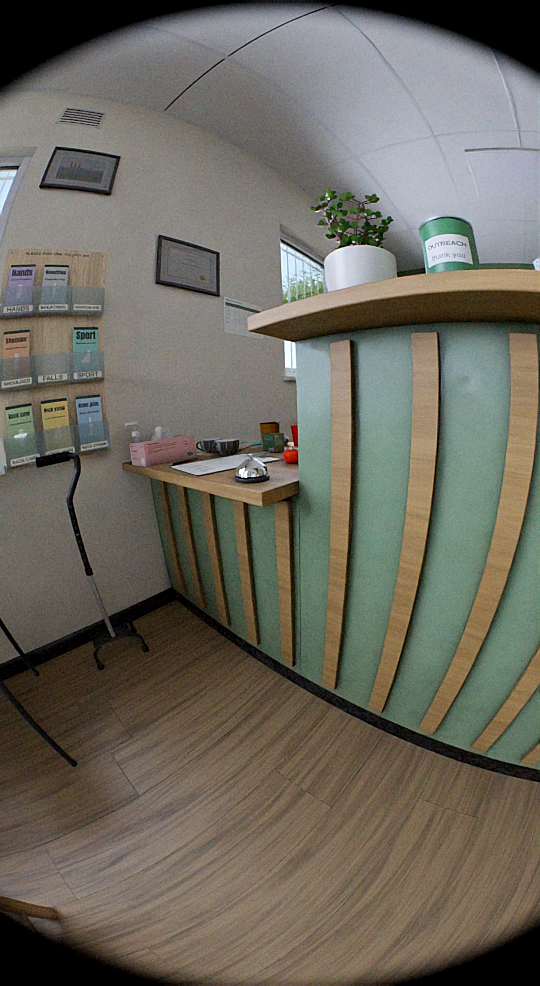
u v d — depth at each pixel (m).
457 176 0.982
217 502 0.886
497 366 0.334
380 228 0.365
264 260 1.411
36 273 0.597
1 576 0.733
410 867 0.248
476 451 0.394
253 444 1.337
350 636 0.665
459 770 0.481
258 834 0.391
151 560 1.263
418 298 0.291
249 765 0.595
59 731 0.581
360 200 1.570
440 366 0.394
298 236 1.594
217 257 1.153
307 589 0.722
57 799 0.352
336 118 0.681
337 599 0.643
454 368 0.380
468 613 0.455
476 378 0.362
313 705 0.800
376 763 0.572
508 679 0.407
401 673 0.586
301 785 0.531
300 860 0.317
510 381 0.319
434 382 0.396
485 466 0.389
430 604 0.506
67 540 0.944
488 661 0.436
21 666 0.767
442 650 0.504
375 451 0.513
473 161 0.747
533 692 0.356
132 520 1.163
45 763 0.449
